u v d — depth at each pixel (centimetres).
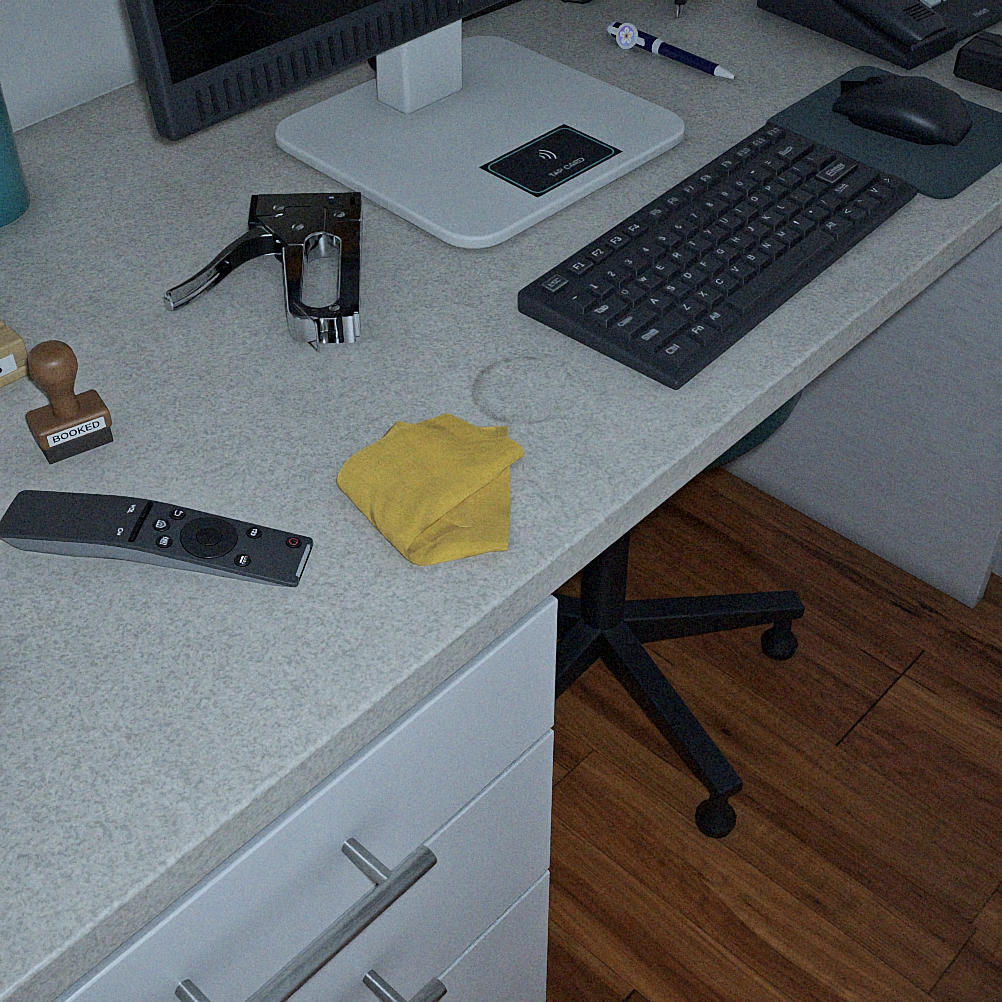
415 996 80.9
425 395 85.0
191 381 86.2
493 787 82.9
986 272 143.8
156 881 60.9
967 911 140.1
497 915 93.5
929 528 168.2
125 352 88.5
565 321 88.1
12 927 58.8
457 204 98.8
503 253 96.5
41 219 100.3
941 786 151.2
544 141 105.4
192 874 62.8
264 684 68.4
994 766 153.0
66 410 79.3
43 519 74.4
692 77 115.7
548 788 89.5
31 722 66.8
